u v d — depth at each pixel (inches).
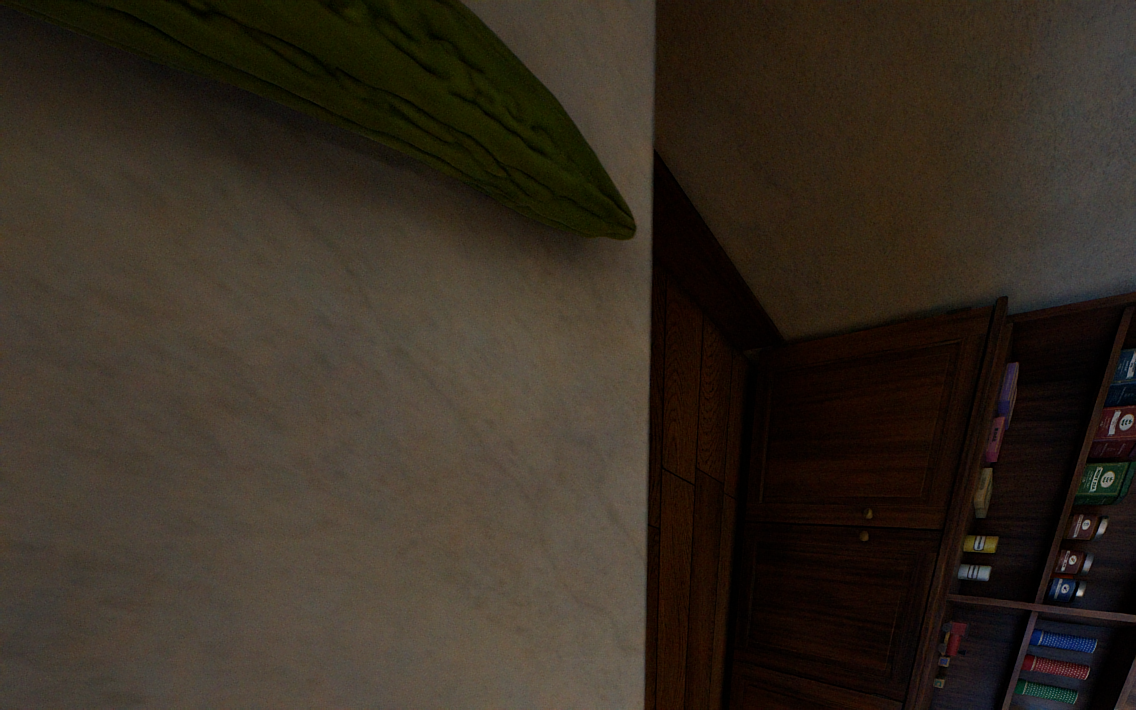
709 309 41.04
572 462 6.25
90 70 2.78
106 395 3.10
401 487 4.65
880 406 40.79
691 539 48.44
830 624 48.47
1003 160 24.91
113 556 3.28
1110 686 40.67
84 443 3.07
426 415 4.69
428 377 4.62
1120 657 40.15
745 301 39.15
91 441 3.09
